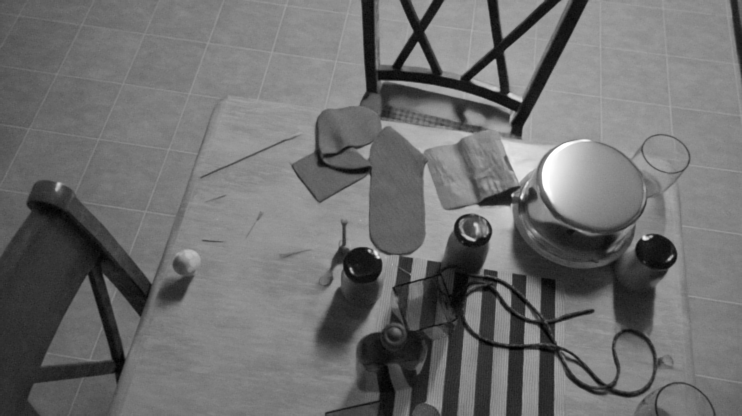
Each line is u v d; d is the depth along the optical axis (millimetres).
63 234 911
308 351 1020
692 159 2127
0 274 833
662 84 2275
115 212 1982
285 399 984
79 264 951
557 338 1037
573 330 1048
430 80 1622
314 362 1012
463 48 2335
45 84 2209
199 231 1116
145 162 2071
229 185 1161
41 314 897
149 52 2289
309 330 1036
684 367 1024
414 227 1125
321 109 2189
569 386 1005
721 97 2253
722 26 2412
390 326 818
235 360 1011
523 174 1188
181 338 1025
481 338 1029
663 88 2266
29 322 878
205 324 1037
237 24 2363
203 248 1101
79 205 915
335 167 1175
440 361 1014
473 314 1052
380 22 2386
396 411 976
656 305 1072
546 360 1019
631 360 1027
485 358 1018
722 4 2466
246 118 1233
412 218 1134
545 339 1036
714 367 1799
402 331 816
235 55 2293
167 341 1023
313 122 1233
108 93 2198
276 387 992
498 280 1078
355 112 1242
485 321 1047
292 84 2238
